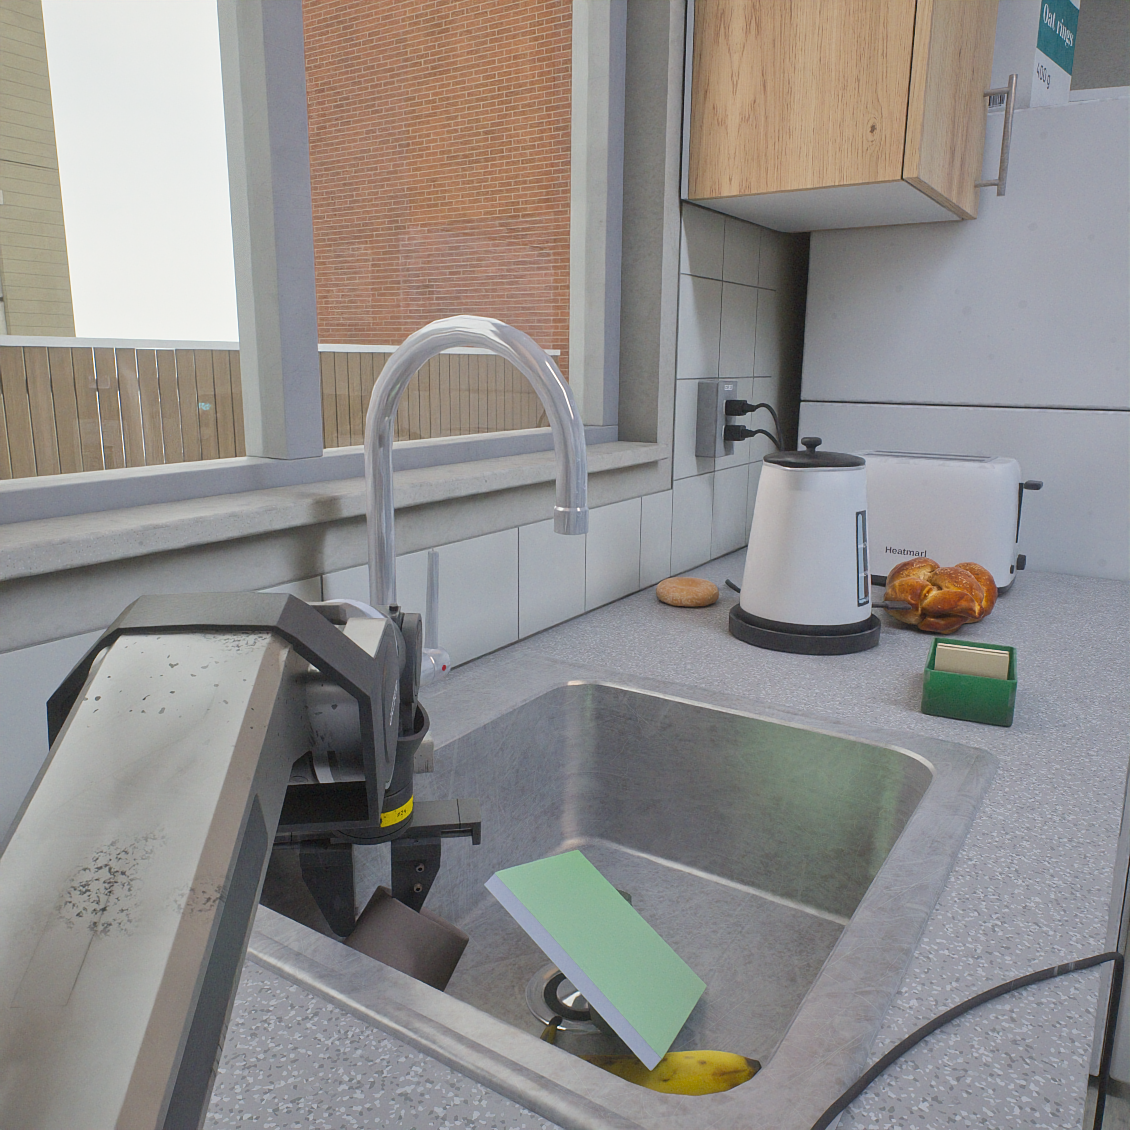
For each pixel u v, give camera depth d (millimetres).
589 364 1334
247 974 506
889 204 1333
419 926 644
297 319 855
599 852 961
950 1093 429
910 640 1123
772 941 817
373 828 609
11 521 664
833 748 837
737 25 1224
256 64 801
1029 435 1494
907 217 1451
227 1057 447
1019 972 514
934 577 1194
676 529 1427
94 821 209
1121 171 1370
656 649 1079
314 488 848
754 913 858
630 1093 423
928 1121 413
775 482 1076
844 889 845
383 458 760
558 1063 441
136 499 743
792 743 858
